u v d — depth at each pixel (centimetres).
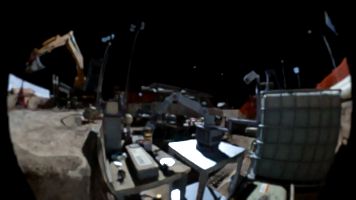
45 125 32.8
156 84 432.2
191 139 291.0
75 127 55.6
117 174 39.2
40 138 17.6
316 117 36.9
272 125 77.9
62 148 24.8
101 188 55.1
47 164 7.9
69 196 9.9
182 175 52.9
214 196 81.0
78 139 40.4
